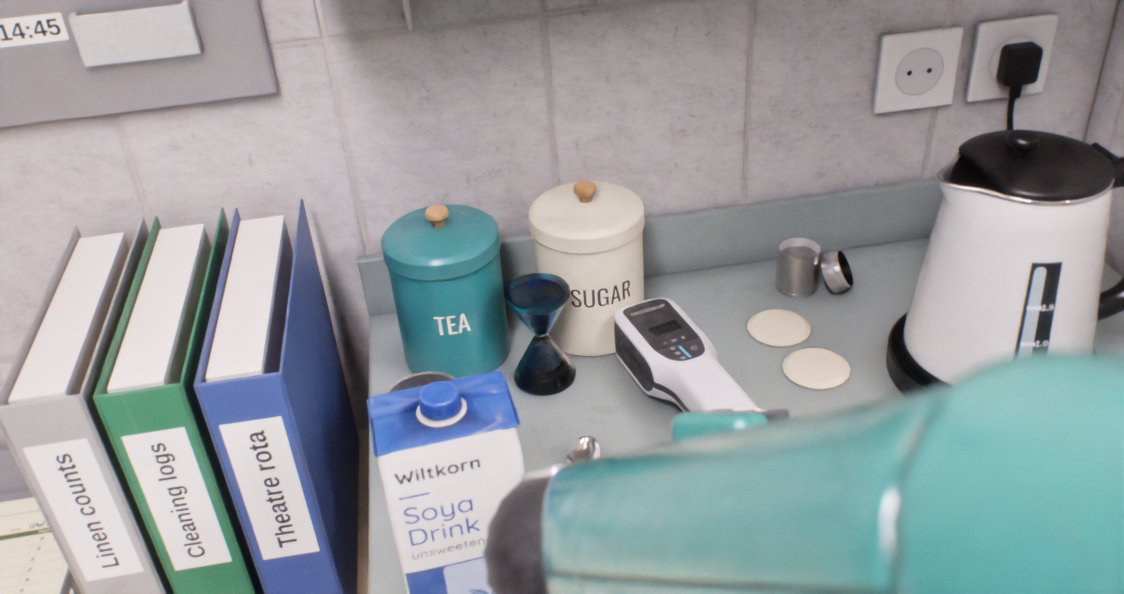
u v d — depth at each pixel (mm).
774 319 1016
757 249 1110
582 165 1039
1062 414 179
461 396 656
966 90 1051
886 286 1062
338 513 929
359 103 968
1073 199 771
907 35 1001
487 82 976
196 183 987
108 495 802
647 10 960
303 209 979
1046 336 823
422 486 637
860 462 217
